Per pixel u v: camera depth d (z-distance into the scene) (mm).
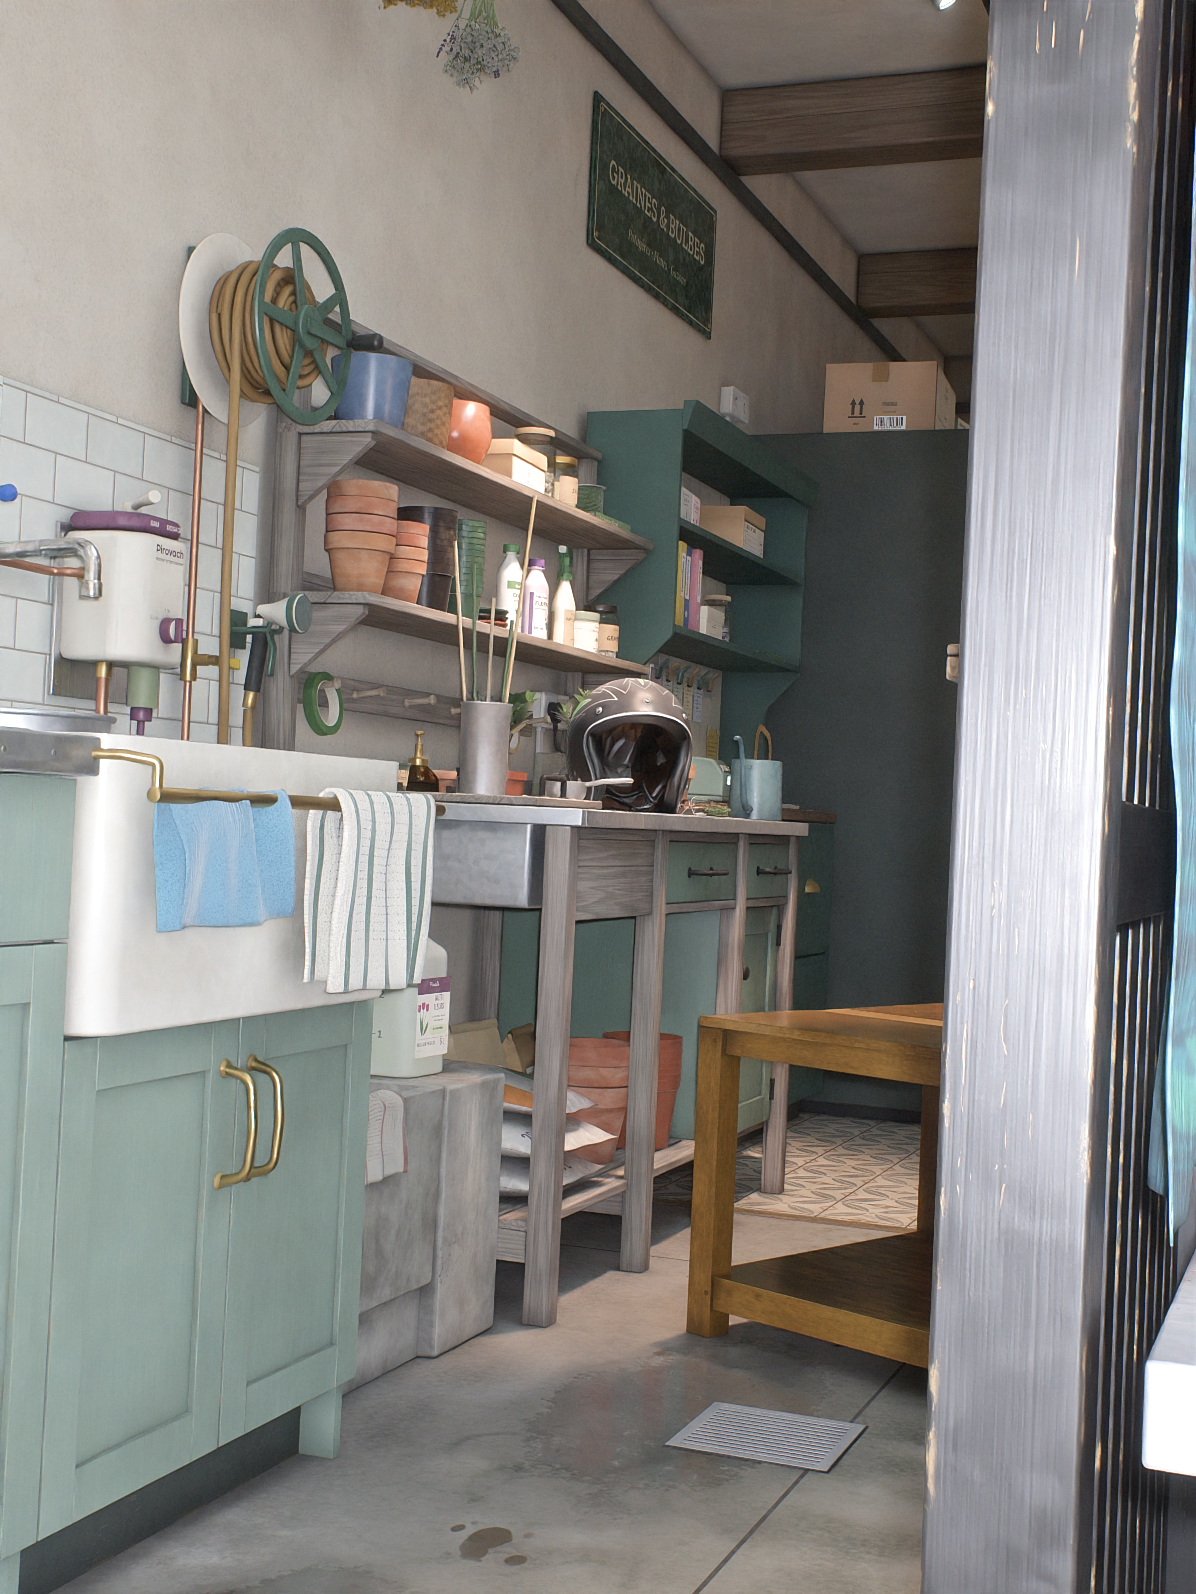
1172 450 1429
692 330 5733
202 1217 2250
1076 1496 767
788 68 5706
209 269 3259
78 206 3037
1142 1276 1434
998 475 788
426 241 4131
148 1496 2294
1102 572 773
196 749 2127
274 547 3544
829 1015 3451
